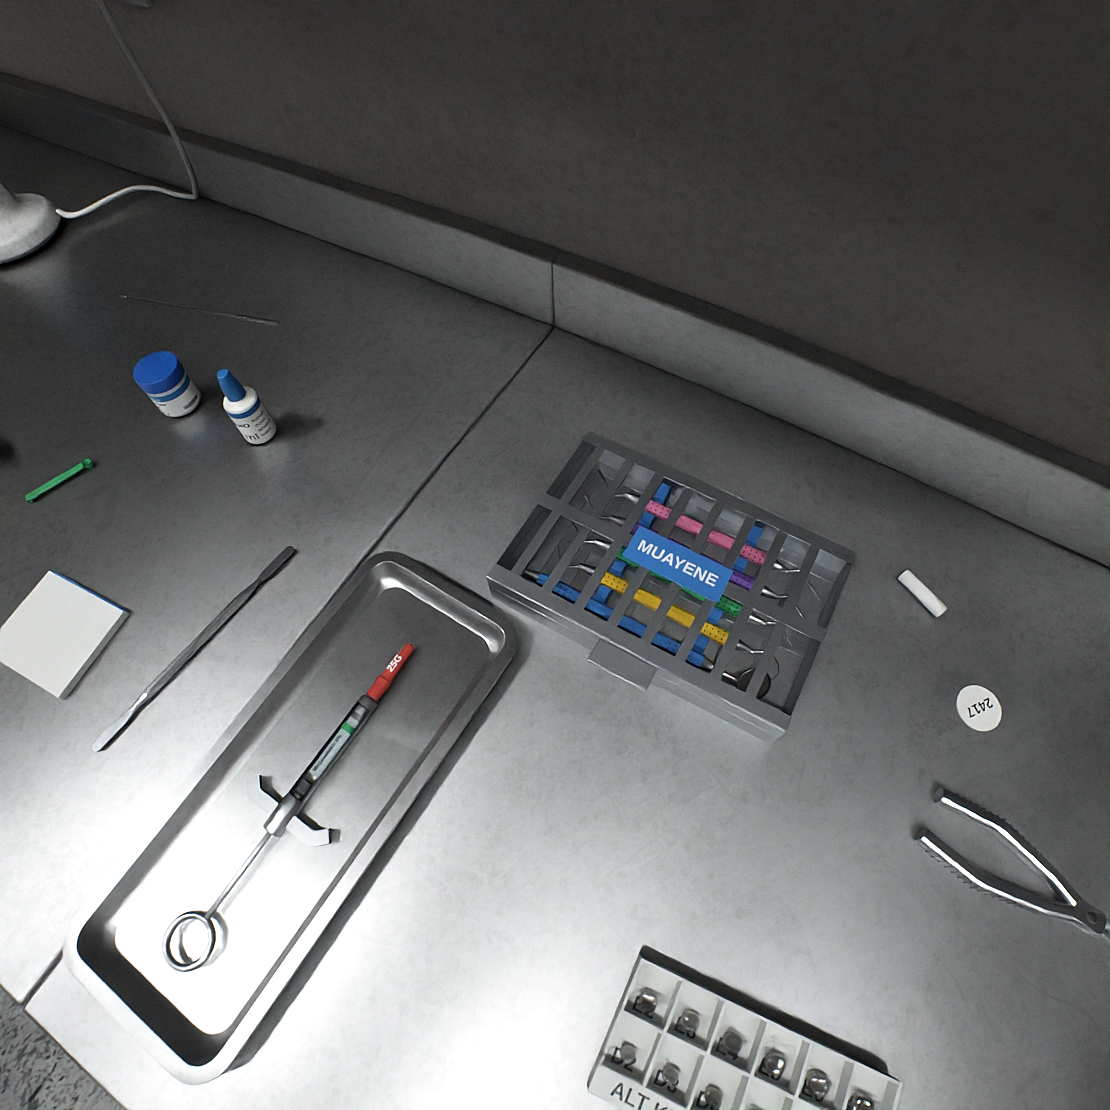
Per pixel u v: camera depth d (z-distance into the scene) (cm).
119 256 61.5
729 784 37.4
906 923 33.6
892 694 40.0
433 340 54.9
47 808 36.1
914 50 28.5
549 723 39.2
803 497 47.2
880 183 34.3
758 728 37.2
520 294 54.2
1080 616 42.5
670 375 52.9
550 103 40.5
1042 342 36.5
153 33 52.4
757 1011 31.7
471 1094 29.9
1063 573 44.1
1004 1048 30.5
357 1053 30.6
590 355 54.0
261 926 33.2
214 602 42.9
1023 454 40.9
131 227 63.9
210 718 39.0
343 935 33.3
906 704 39.6
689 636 38.4
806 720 39.2
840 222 37.4
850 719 39.2
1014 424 41.9
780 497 47.2
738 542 41.5
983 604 43.0
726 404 51.4
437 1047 30.8
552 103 40.4
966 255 34.9
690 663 39.8
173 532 45.6
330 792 36.8
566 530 45.5
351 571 44.2
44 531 45.6
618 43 35.2
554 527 45.6
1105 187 28.7
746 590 39.8
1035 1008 31.4
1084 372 36.4
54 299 58.5
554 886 34.7
